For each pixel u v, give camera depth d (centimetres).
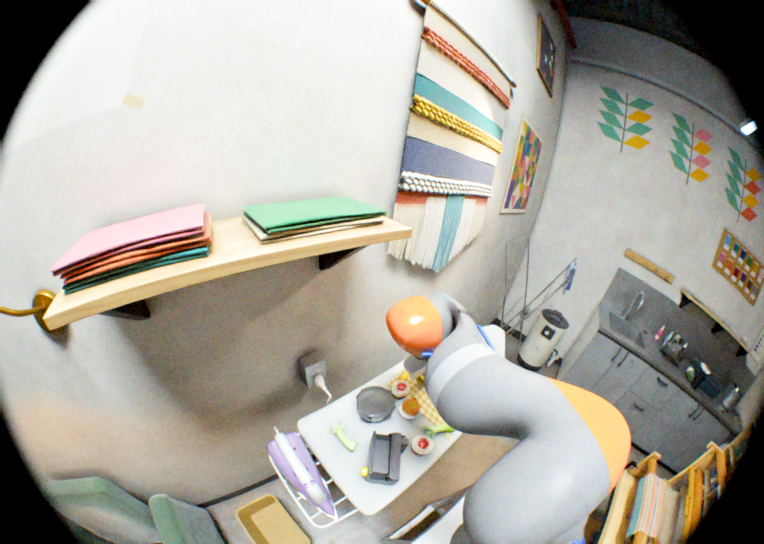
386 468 47.2
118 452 27.2
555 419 17.6
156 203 26.3
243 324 49.3
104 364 24.8
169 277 18.9
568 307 192.1
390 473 45.2
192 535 30.9
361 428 64.3
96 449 20.3
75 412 16.5
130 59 9.7
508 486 14.1
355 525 80.9
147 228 19.7
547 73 93.8
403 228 42.4
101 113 11.3
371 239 37.6
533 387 22.4
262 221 28.6
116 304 14.7
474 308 171.1
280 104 32.8
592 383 136.4
